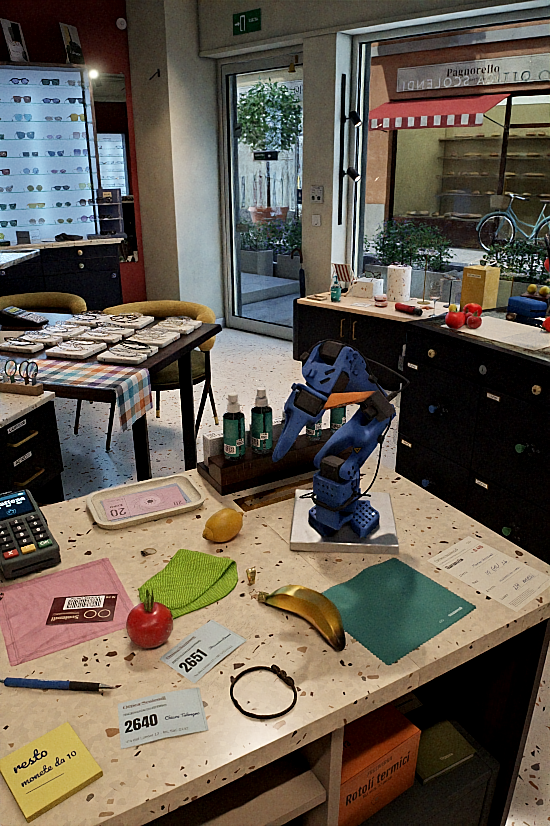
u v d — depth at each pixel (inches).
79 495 116.33
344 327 170.96
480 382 86.55
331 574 34.44
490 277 154.94
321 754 29.14
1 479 75.93
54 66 183.59
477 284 155.72
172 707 25.75
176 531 38.65
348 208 185.96
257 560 35.74
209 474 44.05
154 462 129.26
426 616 31.03
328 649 29.01
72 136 199.55
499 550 36.36
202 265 222.25
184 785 22.56
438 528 38.69
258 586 33.50
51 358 97.69
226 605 32.04
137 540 37.73
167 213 210.31
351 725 37.20
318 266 190.53
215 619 31.04
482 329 92.23
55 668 27.91
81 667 27.98
